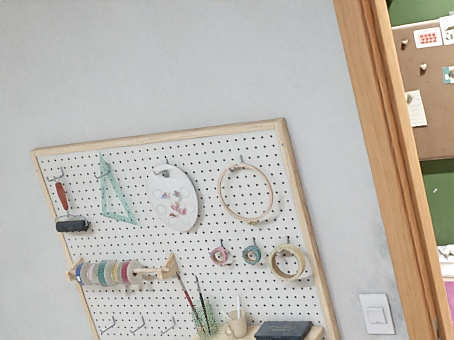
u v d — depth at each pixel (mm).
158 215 2419
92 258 2636
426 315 2201
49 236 2717
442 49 2977
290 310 2374
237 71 2188
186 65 2249
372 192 2149
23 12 2421
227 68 2198
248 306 2435
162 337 2632
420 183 2177
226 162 2280
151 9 2231
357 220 2199
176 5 2193
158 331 2630
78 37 2369
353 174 2153
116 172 2462
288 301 2365
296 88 2132
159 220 2459
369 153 2095
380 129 2058
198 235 2417
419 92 3073
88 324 2792
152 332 2643
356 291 2283
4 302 2936
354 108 2083
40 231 2726
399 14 3022
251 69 2168
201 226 2400
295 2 2046
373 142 2079
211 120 2280
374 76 2016
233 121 2250
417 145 3154
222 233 2377
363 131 2079
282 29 2088
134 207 2482
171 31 2229
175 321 2582
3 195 2738
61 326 2854
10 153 2654
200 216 2388
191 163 2332
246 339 2388
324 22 2033
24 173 2660
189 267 2477
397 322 2263
